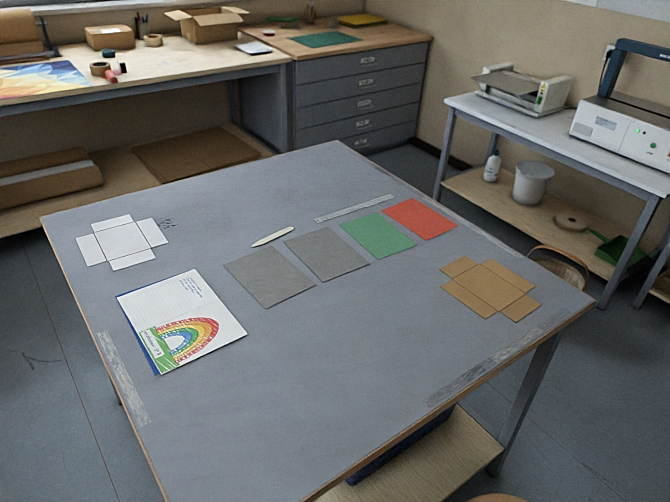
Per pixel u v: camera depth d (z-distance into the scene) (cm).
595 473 189.4
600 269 261.4
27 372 214.1
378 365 111.5
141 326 117.0
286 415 99.8
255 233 150.7
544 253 305.1
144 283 129.8
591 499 181.1
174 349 111.8
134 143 355.3
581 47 285.4
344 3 406.2
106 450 187.0
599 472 189.8
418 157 405.9
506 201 314.6
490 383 221.8
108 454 185.8
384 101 375.3
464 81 360.2
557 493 182.3
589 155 245.4
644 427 207.2
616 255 271.9
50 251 282.4
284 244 146.9
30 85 242.7
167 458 91.2
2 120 304.6
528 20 305.9
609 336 249.6
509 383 222.4
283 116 327.5
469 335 120.4
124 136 354.2
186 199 164.6
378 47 343.1
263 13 369.4
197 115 379.3
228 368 108.7
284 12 378.9
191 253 141.1
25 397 203.9
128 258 137.6
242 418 98.7
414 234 154.6
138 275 132.3
